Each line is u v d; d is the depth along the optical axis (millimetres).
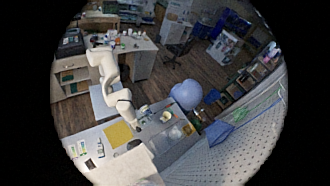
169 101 1281
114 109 1031
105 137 819
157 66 3080
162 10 5235
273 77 1423
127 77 2317
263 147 215
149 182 144
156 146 917
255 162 190
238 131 467
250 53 9231
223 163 296
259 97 866
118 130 889
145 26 4626
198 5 4525
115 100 537
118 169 204
